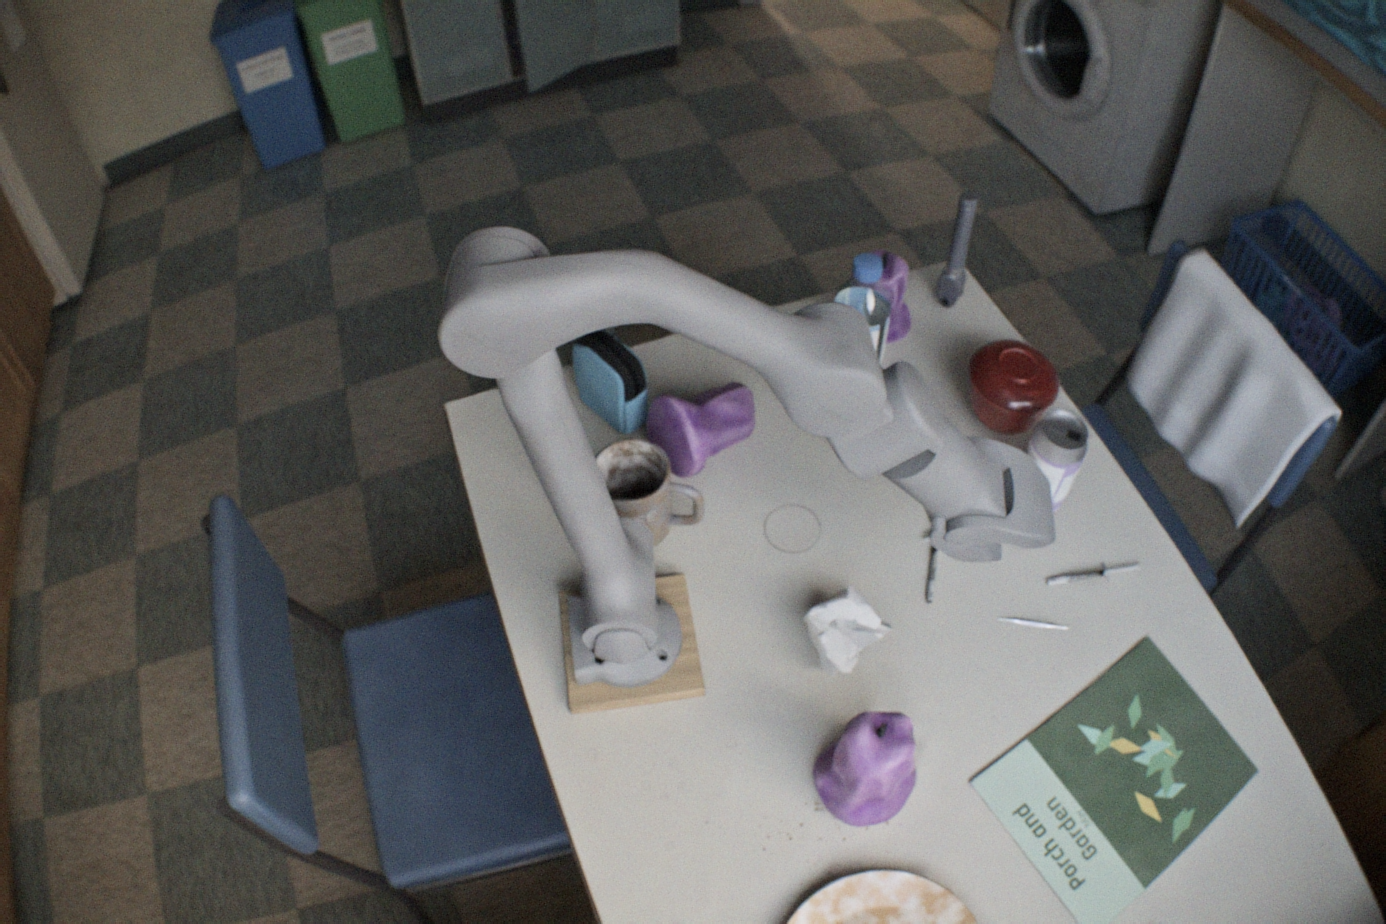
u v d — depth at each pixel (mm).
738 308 557
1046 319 2237
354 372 2214
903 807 806
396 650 1224
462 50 2718
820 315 602
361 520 1940
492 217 2565
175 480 2029
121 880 1421
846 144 2731
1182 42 2046
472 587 1831
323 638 1764
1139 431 2004
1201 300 1135
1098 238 2442
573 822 813
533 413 608
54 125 2356
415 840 1057
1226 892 710
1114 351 2164
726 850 791
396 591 1829
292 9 2437
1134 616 910
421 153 2810
